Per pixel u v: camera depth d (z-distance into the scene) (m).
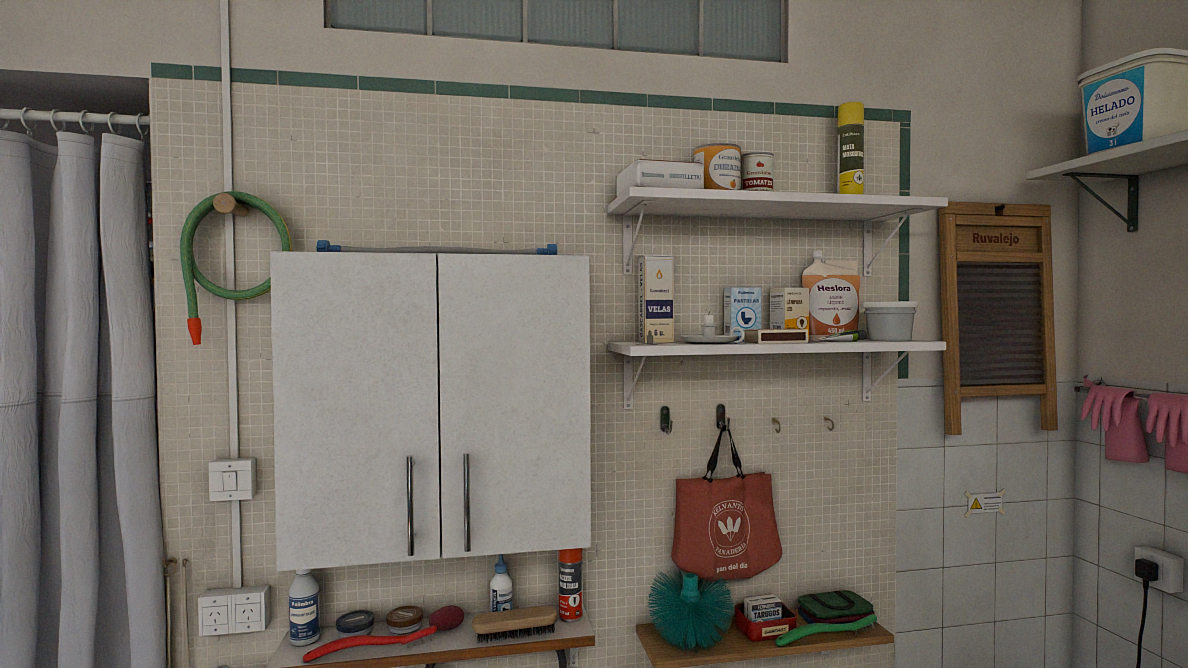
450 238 1.320
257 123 1.244
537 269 1.122
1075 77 1.603
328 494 1.066
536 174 1.351
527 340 1.123
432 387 1.094
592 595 1.400
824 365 1.492
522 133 1.343
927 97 1.524
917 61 1.516
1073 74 1.601
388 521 1.086
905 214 1.411
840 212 1.379
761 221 1.452
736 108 1.432
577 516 1.149
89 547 1.165
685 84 1.408
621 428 1.402
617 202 1.280
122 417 1.177
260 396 1.259
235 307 1.243
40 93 1.286
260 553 1.267
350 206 1.281
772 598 1.404
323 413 1.061
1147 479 1.457
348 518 1.073
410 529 1.050
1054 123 1.595
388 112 1.290
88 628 1.160
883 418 1.526
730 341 1.267
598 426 1.392
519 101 1.340
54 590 1.214
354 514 1.075
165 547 1.234
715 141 1.425
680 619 1.332
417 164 1.304
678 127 1.408
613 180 1.383
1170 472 1.409
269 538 1.269
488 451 1.115
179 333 1.228
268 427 1.263
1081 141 1.607
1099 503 1.571
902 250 1.523
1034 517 1.616
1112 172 1.439
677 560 1.380
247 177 1.243
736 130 1.434
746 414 1.458
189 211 1.225
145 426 1.203
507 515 1.124
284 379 1.048
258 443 1.260
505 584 1.307
